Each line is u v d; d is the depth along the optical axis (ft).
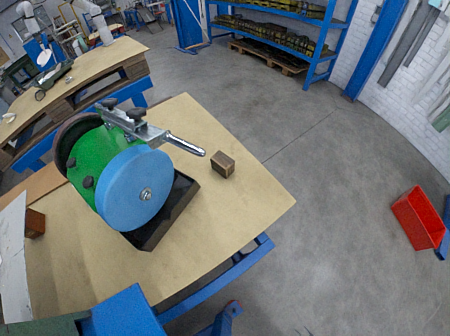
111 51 2.883
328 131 5.013
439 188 3.508
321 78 6.281
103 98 2.616
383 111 5.230
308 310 2.571
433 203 3.286
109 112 0.698
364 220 3.411
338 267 2.944
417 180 3.792
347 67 5.624
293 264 3.113
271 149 4.700
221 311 2.558
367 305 2.377
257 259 1.769
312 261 3.096
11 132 1.723
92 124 1.239
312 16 3.976
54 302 1.071
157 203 1.278
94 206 0.885
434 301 1.889
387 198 3.626
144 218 1.188
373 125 5.170
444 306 1.698
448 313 1.545
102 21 2.808
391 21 2.927
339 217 3.536
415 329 1.716
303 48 5.150
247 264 1.747
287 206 1.588
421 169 3.993
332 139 4.825
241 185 1.738
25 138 2.520
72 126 1.067
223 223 1.542
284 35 5.352
